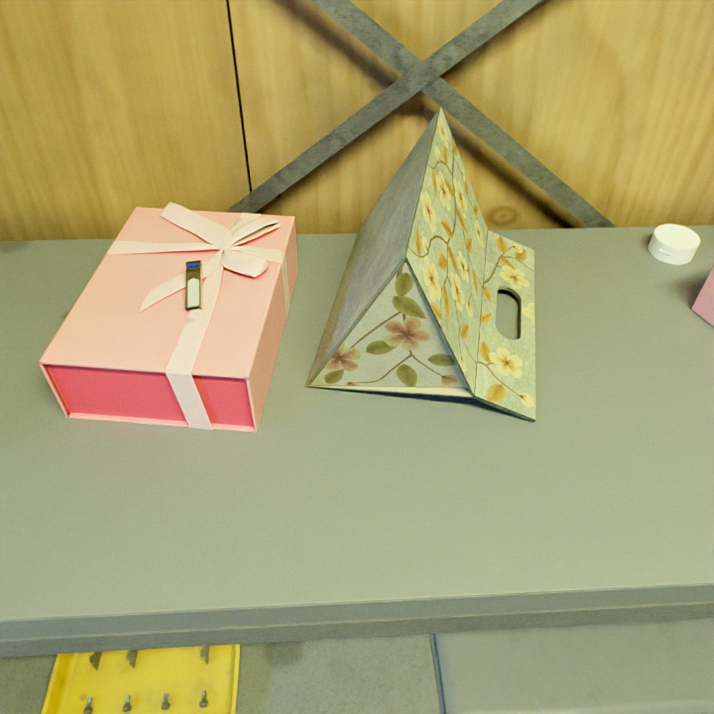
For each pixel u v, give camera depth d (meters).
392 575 0.447
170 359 0.497
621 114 0.701
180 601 0.432
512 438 0.535
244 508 0.484
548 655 0.856
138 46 0.621
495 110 0.689
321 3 0.577
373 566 0.452
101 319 0.530
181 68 0.638
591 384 0.581
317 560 0.454
